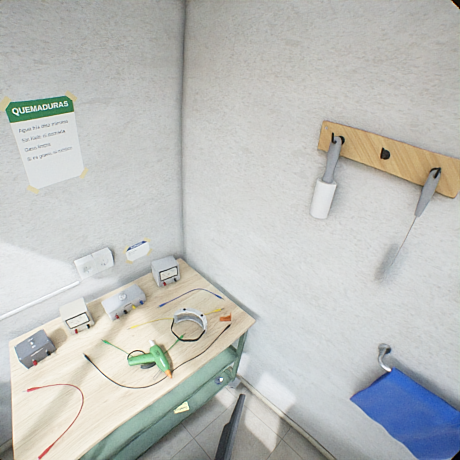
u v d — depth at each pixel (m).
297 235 0.758
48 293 0.855
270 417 1.271
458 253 0.410
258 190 0.816
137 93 0.790
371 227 0.563
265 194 0.799
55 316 0.918
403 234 0.501
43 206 0.718
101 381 0.701
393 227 0.516
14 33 0.460
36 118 0.580
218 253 1.135
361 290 0.640
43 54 0.517
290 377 1.056
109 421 0.590
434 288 0.469
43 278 0.815
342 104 0.505
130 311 0.996
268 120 0.683
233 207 0.943
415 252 0.488
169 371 0.757
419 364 0.544
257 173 0.793
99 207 0.895
